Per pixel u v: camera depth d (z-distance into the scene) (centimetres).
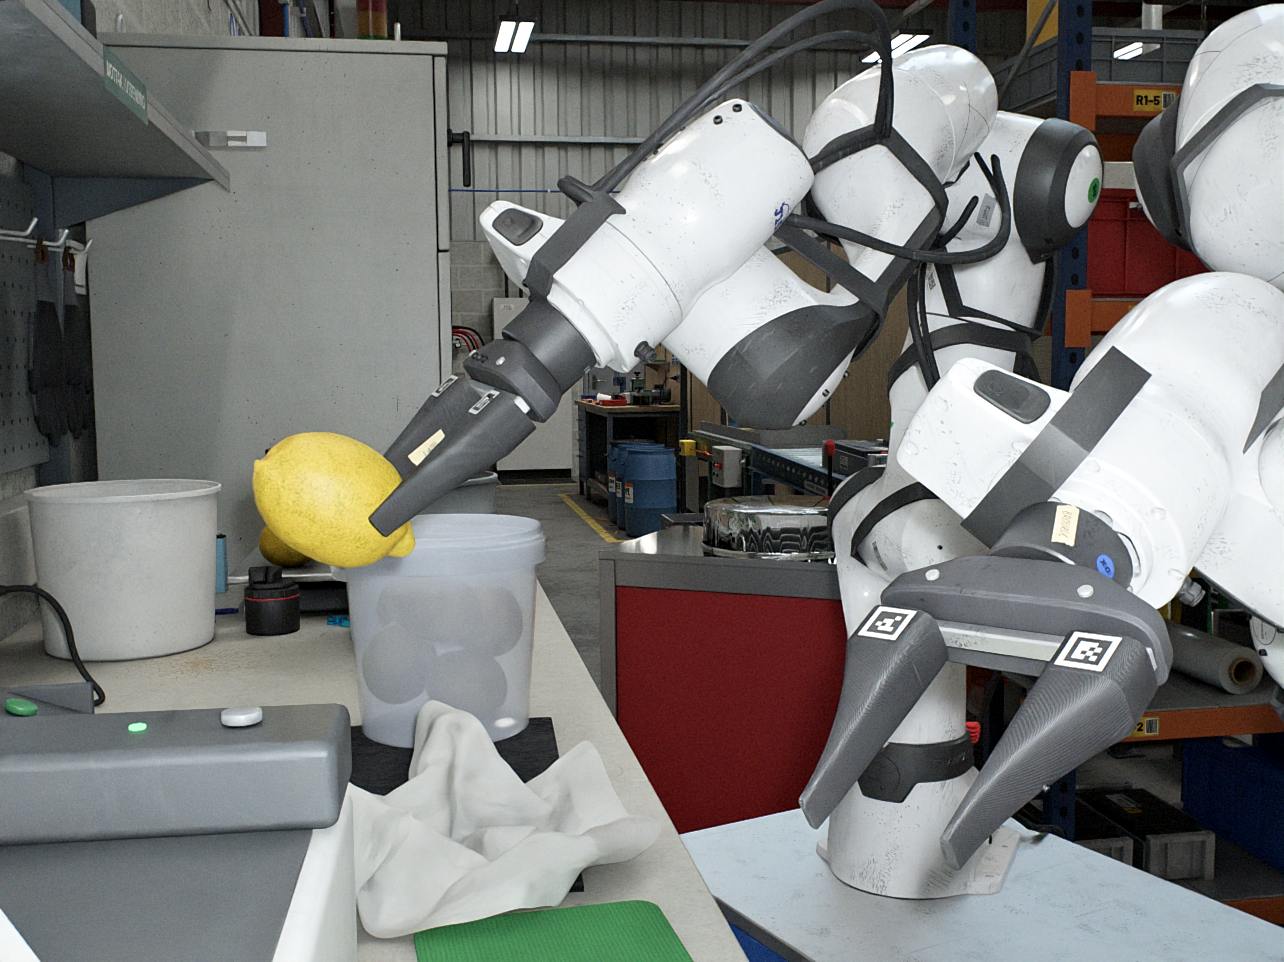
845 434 607.3
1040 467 53.6
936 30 1462.7
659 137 77.6
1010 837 133.0
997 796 44.9
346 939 51.7
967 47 300.0
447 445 72.7
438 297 238.9
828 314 85.1
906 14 1305.6
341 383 232.8
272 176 227.6
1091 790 311.6
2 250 180.6
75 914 42.3
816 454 561.3
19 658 165.2
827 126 99.4
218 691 147.7
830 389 86.2
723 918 86.8
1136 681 46.6
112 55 125.1
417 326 234.1
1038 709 46.2
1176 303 60.3
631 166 78.4
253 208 227.6
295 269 229.7
